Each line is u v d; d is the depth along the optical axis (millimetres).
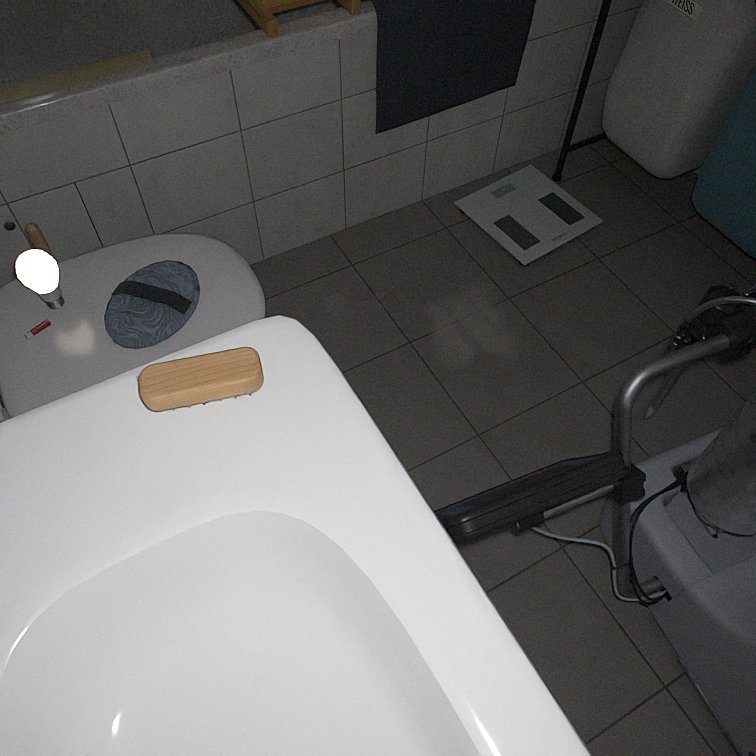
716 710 1164
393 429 1516
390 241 1858
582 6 1718
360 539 487
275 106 1480
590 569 1340
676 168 1703
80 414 542
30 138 1265
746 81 1428
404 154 1785
